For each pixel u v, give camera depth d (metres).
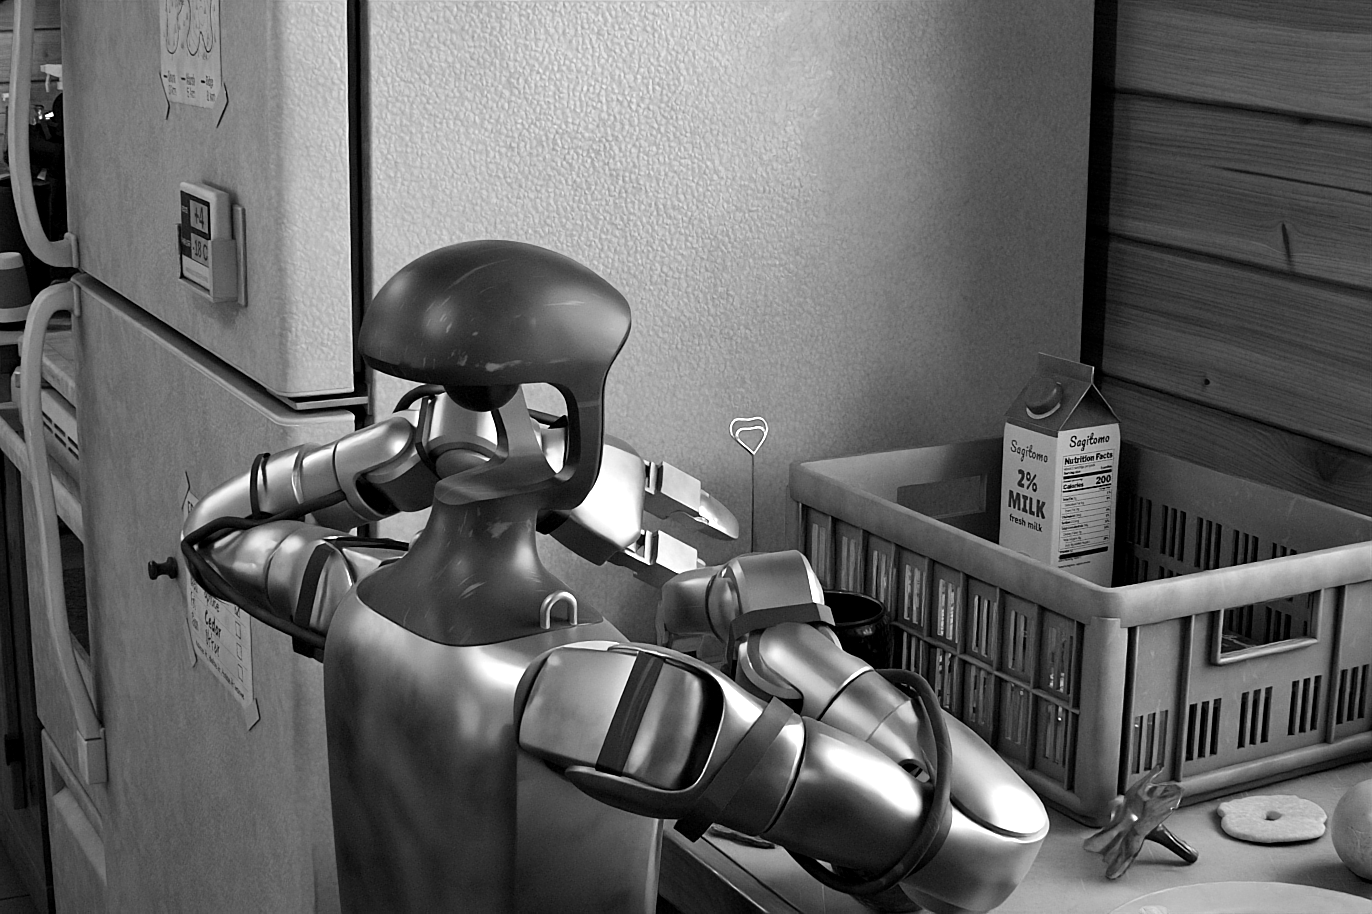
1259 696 1.547
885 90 1.862
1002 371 1.975
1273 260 1.836
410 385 1.725
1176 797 1.416
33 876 3.391
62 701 3.031
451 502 1.214
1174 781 1.518
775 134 1.823
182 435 1.956
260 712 1.817
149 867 2.268
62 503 2.626
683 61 1.772
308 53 1.631
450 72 1.686
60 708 3.050
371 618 1.235
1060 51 1.933
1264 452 1.870
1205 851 1.461
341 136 1.656
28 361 2.280
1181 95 1.921
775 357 1.867
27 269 3.291
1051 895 1.396
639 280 1.795
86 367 2.292
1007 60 1.910
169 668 2.089
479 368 1.155
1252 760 1.555
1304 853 1.455
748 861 1.448
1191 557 1.803
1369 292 1.746
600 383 1.195
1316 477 1.816
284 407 1.727
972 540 1.571
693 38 1.772
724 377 1.848
